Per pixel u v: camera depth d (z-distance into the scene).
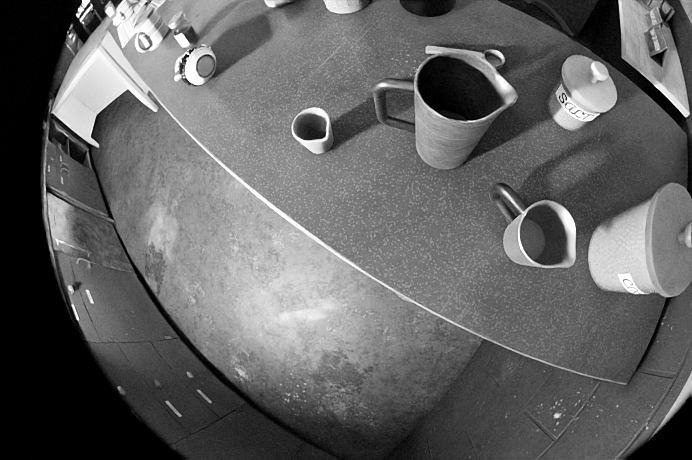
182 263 1.156
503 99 0.254
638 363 0.242
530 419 0.414
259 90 0.403
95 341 0.293
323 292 1.145
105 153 1.404
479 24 0.449
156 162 1.362
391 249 0.324
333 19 0.455
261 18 0.469
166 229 1.216
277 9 0.476
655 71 0.441
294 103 0.392
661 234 0.187
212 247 1.197
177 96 0.410
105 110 1.584
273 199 0.343
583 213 0.335
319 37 0.439
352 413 0.934
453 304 0.301
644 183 0.348
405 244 0.326
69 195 0.686
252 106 0.393
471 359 1.028
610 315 0.282
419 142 0.323
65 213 0.576
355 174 0.355
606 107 0.294
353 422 0.913
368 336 1.081
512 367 0.694
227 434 0.515
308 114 0.336
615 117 0.388
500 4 0.474
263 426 0.735
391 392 0.983
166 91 0.417
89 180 1.088
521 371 0.632
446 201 0.343
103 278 0.664
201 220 1.243
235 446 0.469
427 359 1.042
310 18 0.459
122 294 0.747
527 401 0.489
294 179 0.353
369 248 0.324
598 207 0.337
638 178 0.351
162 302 1.060
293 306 1.118
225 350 1.010
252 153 0.366
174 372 0.647
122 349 0.440
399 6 0.465
